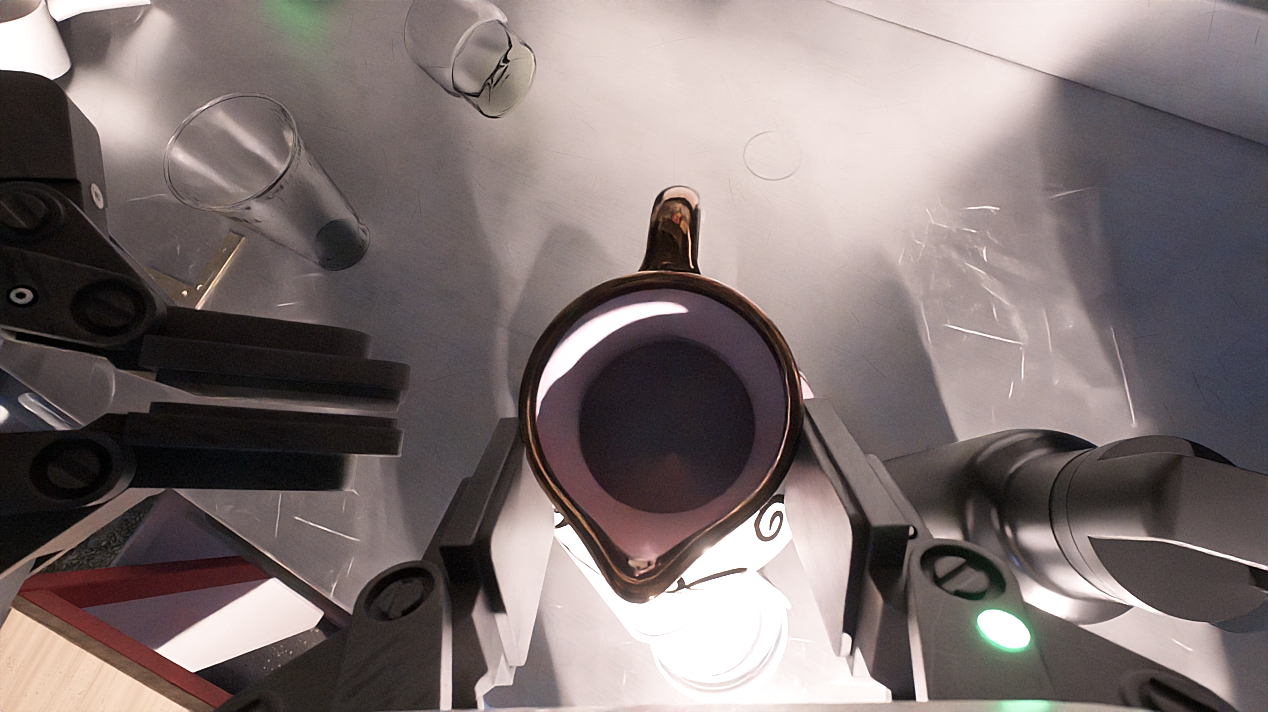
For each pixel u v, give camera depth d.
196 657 0.825
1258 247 0.412
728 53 0.502
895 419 0.399
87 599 0.543
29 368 0.470
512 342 0.440
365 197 0.491
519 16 0.535
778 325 0.426
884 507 0.076
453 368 0.438
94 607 0.608
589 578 0.295
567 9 0.533
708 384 0.169
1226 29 0.382
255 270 0.479
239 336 0.096
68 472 0.080
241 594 0.852
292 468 0.096
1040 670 0.055
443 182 0.488
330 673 0.069
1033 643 0.058
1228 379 0.388
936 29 0.481
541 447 0.106
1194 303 0.405
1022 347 0.406
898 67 0.483
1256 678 0.338
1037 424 0.390
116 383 0.459
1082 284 0.415
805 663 0.360
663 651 0.347
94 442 0.083
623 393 0.172
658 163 0.476
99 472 0.082
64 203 0.088
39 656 0.443
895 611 0.070
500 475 0.092
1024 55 0.463
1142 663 0.060
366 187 0.494
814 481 0.093
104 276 0.085
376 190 0.492
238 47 0.554
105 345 0.084
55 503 0.078
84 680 0.435
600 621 0.377
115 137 0.534
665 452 0.172
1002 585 0.066
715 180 0.466
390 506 0.411
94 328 0.085
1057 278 0.418
